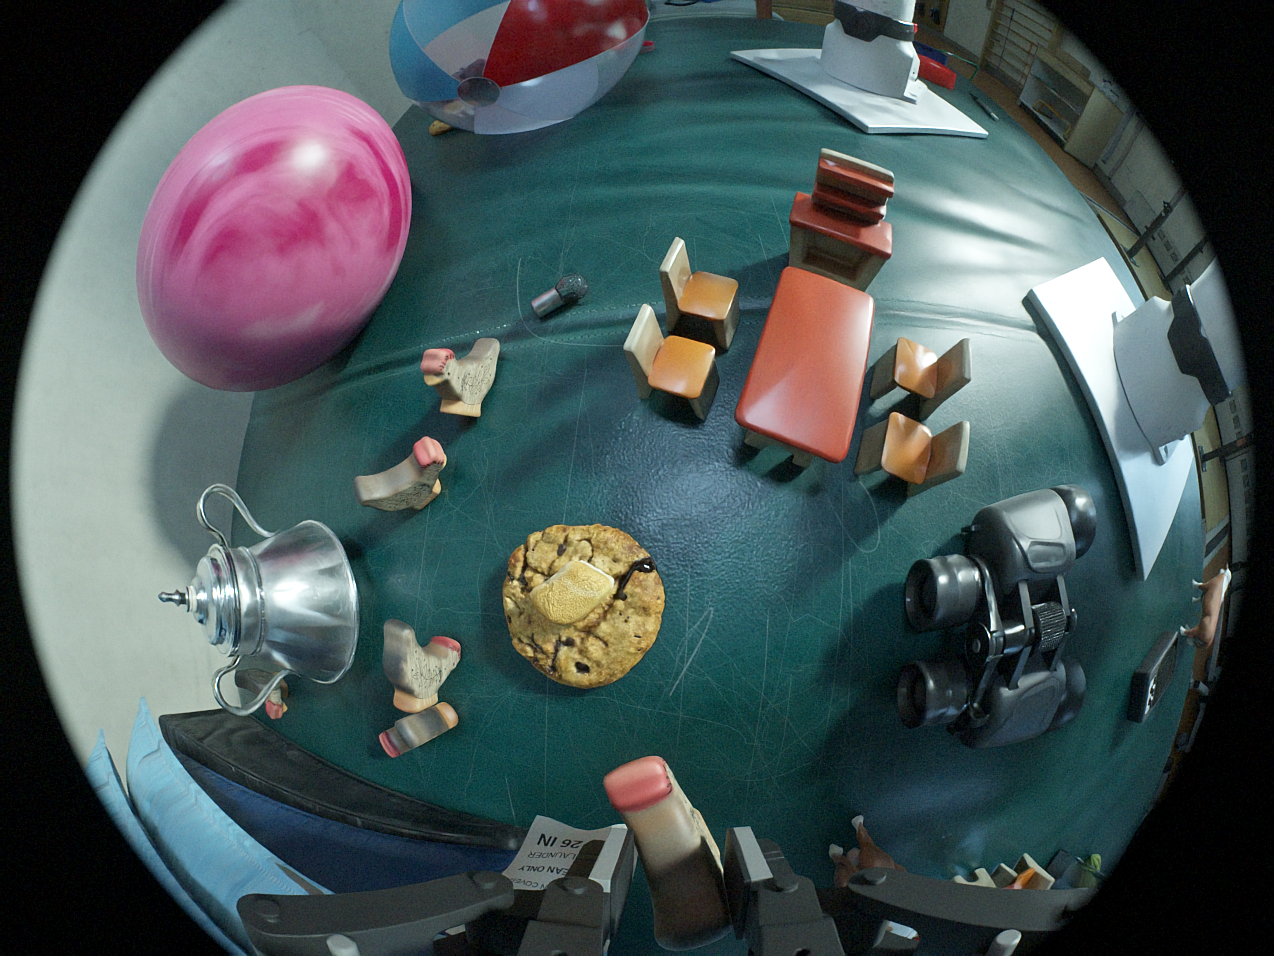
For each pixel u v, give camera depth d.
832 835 0.161
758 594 0.212
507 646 0.232
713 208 0.279
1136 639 0.109
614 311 0.271
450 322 0.299
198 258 0.099
